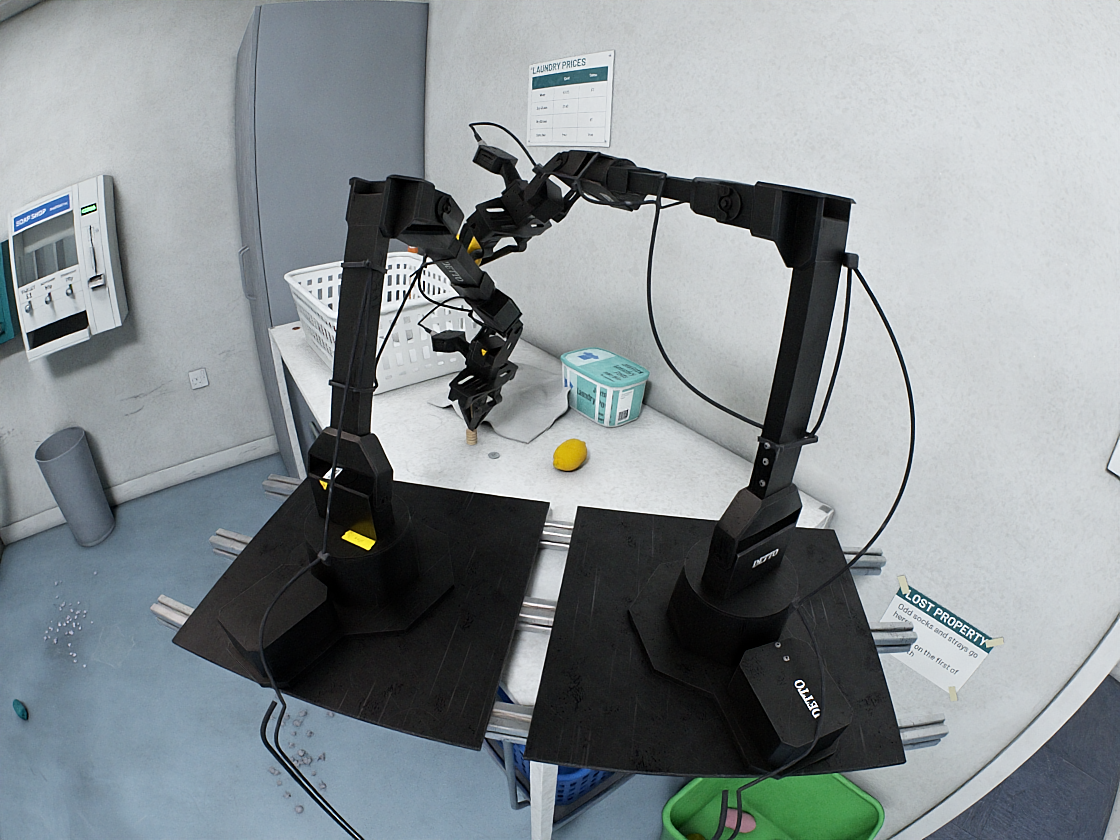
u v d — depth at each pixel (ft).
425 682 1.506
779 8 1.888
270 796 3.178
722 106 2.407
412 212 1.502
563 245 3.830
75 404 5.332
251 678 1.404
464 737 1.342
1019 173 1.327
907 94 1.607
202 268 6.072
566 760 1.293
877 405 2.244
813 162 2.129
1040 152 1.197
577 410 3.421
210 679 4.114
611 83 2.934
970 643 1.963
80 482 5.024
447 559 1.984
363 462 1.614
